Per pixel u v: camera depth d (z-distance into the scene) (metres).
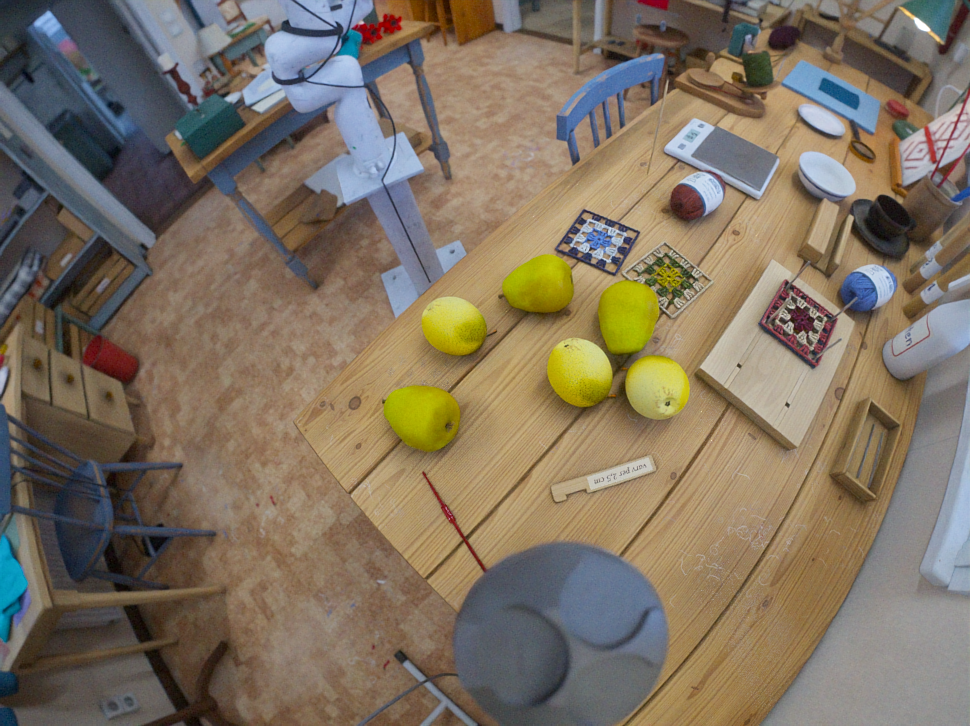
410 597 1.032
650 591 0.145
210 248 1.847
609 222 0.591
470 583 0.397
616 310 0.453
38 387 0.806
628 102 1.973
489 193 1.713
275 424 1.330
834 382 0.440
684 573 0.373
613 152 0.676
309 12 0.485
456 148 1.902
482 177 1.769
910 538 0.296
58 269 1.325
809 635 0.309
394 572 1.070
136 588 1.058
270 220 1.533
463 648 0.133
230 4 2.914
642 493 0.420
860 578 0.335
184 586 1.066
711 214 0.587
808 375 0.428
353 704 0.878
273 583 1.070
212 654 0.891
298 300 1.574
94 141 2.767
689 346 0.492
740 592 0.352
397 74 2.455
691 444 0.437
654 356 0.426
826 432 0.414
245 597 1.048
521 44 2.479
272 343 1.492
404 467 0.465
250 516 1.180
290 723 0.840
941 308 0.328
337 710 0.868
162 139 2.482
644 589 0.144
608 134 0.776
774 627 0.324
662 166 0.648
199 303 1.668
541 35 2.531
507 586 0.145
